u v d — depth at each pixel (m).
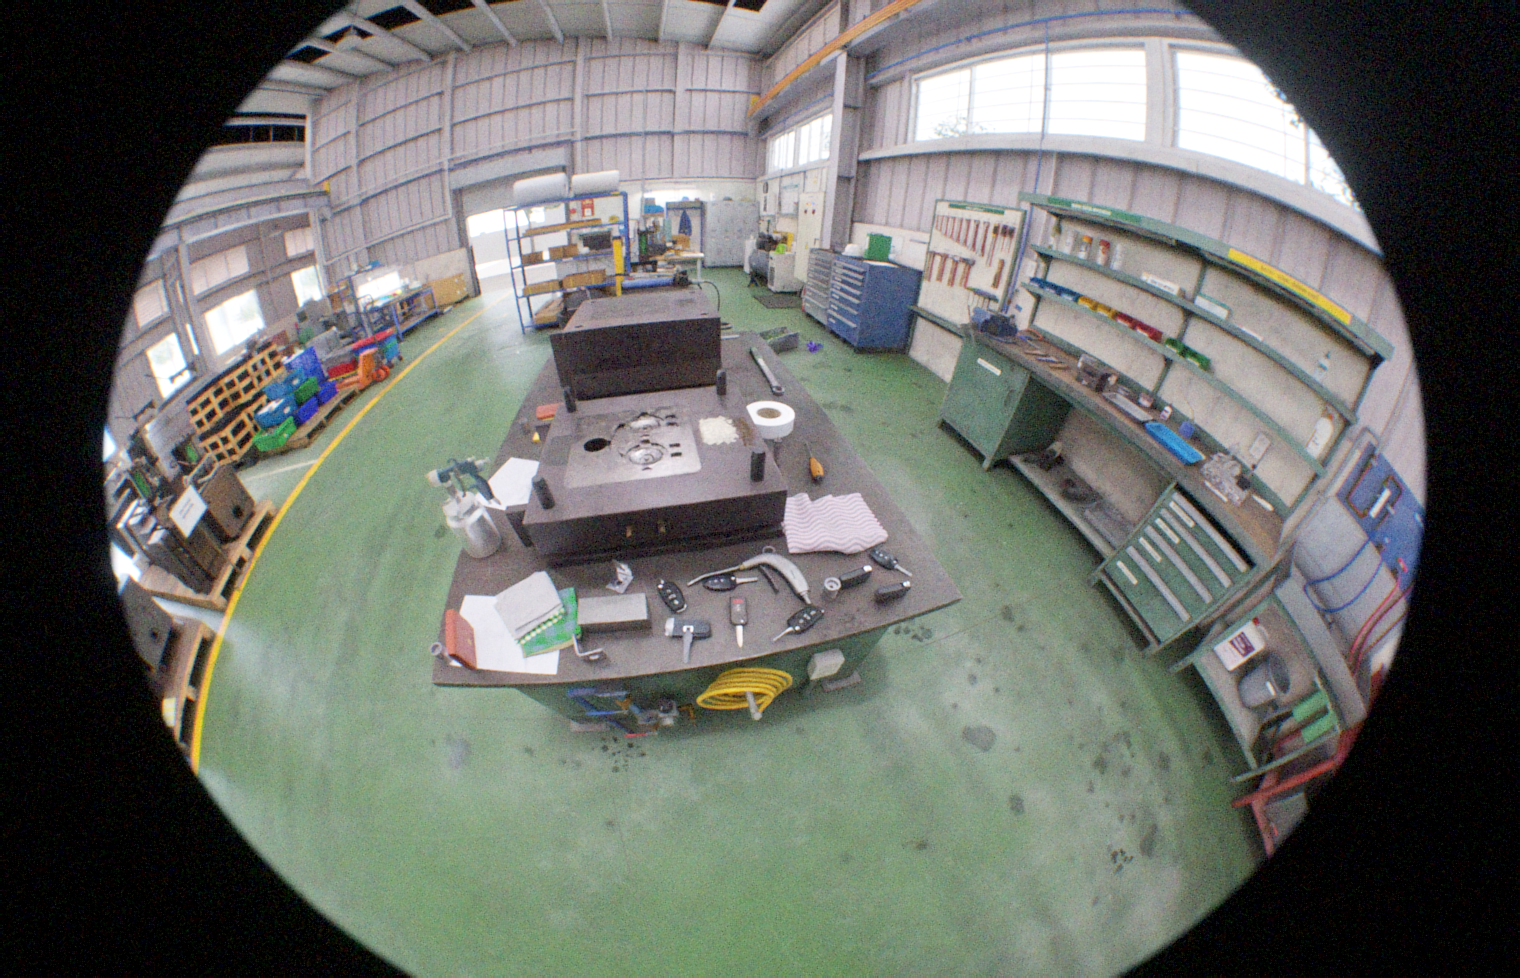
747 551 0.827
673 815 0.795
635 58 4.440
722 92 5.605
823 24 2.834
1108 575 1.420
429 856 0.417
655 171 6.740
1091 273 1.644
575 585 0.719
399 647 1.062
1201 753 0.611
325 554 1.316
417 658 1.051
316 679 0.765
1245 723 0.504
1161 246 1.111
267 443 1.800
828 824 0.789
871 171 3.712
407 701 0.889
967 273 2.704
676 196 7.202
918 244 3.208
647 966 0.300
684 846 0.709
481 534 0.711
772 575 0.778
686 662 0.608
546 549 0.703
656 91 5.247
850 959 0.350
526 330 4.379
